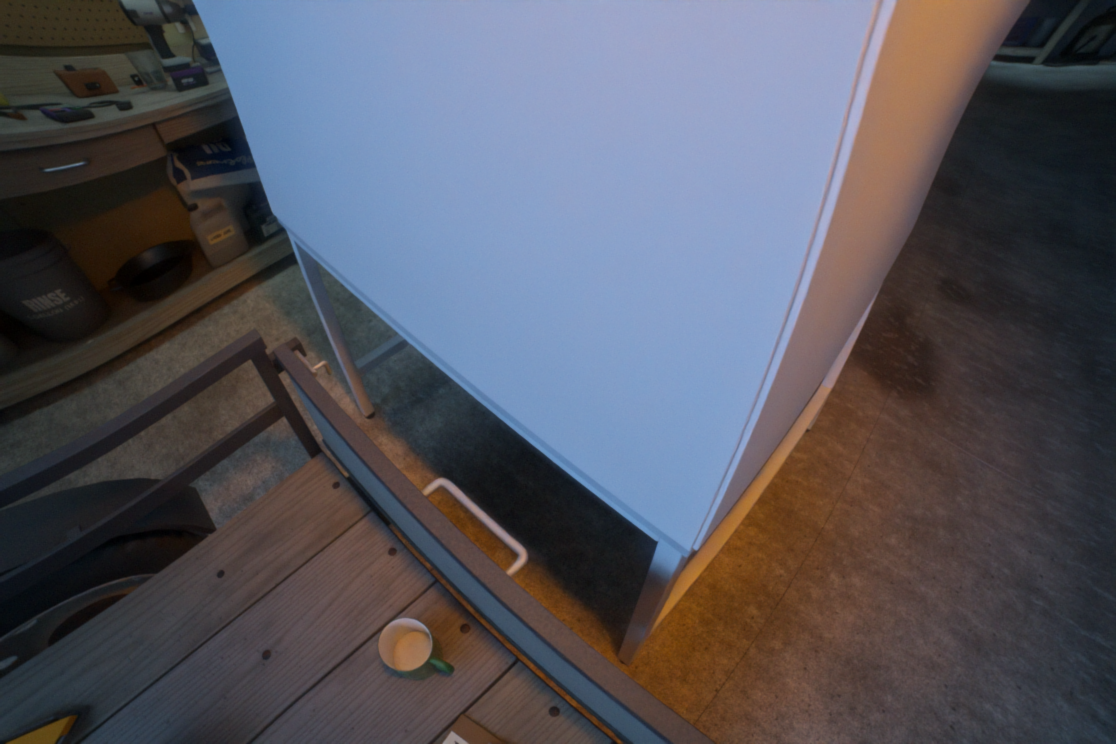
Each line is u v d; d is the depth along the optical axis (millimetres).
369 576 843
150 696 674
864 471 1443
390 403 1668
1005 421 1547
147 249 1968
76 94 1539
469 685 715
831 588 1191
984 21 411
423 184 511
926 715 956
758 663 1072
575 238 392
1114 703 985
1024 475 1387
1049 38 6101
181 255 2040
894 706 971
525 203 411
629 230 347
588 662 490
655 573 665
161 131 1500
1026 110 4370
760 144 245
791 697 1005
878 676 1018
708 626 1149
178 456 1488
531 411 617
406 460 1511
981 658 1031
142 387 1712
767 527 1335
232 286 2043
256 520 909
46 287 1538
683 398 403
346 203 698
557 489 1443
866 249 430
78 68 1566
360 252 759
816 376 593
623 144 309
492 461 1511
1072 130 3880
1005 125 4008
